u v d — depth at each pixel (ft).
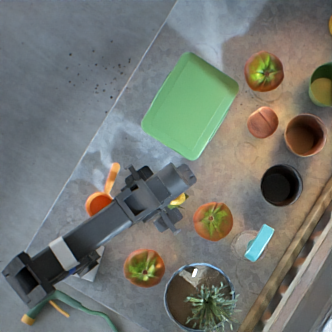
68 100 8.055
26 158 8.044
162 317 5.517
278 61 5.297
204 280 5.151
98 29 8.037
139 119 5.376
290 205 5.581
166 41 5.357
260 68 5.285
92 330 8.294
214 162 5.476
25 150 8.036
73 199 5.358
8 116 7.983
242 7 5.411
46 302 8.124
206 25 5.387
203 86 5.108
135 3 8.068
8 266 4.023
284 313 4.907
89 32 8.027
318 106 5.548
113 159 5.374
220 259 5.541
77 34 8.011
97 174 5.367
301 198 5.588
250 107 5.479
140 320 5.497
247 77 5.301
